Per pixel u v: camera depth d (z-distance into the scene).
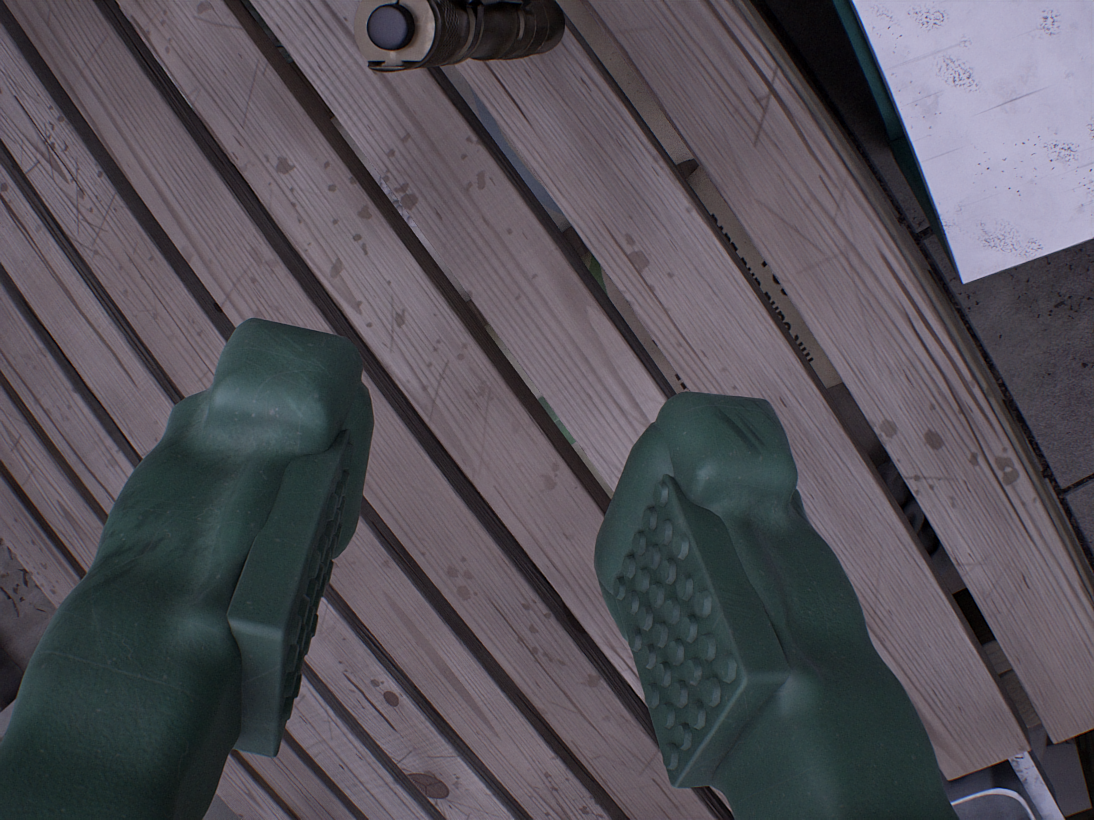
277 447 0.094
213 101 0.426
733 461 0.102
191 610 0.076
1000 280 1.078
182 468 0.091
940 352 0.369
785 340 0.389
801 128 0.352
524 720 0.522
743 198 0.371
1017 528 0.387
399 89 0.396
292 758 0.605
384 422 0.468
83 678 0.069
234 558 0.082
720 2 0.342
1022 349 1.101
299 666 0.089
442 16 0.247
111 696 0.069
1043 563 0.389
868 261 0.365
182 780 0.068
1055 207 0.494
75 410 0.538
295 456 0.094
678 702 0.096
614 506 0.116
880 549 0.412
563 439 0.456
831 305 0.377
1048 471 1.150
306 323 0.459
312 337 0.099
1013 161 0.493
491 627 0.500
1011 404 1.134
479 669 0.516
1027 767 0.443
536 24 0.324
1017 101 0.479
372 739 0.584
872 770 0.080
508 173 0.402
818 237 0.367
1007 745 0.431
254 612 0.078
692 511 0.103
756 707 0.088
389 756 0.572
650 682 0.105
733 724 0.089
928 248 1.093
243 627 0.076
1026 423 1.137
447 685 0.529
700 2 0.345
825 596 0.098
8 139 0.475
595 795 0.535
